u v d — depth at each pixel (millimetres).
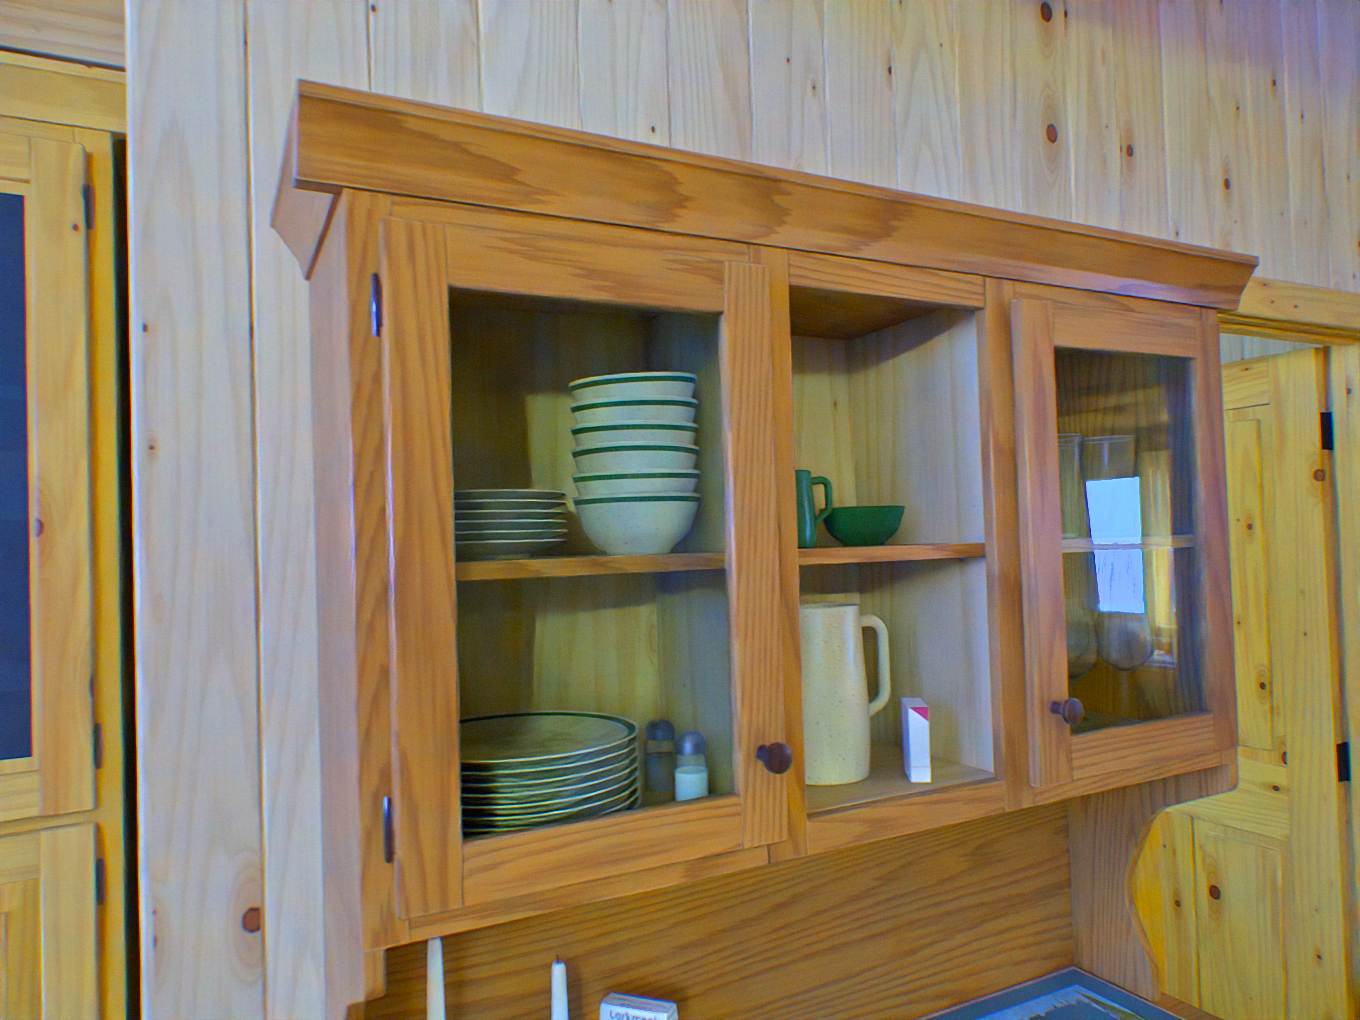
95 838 1145
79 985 1126
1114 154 1742
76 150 1157
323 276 955
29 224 1138
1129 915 1492
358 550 805
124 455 1297
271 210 1045
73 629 1137
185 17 1038
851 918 1382
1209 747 1288
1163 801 1435
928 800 1084
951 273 1131
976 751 1203
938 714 1264
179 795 1007
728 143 1356
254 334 1060
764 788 959
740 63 1371
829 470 1398
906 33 1520
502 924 1144
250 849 1037
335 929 958
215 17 1052
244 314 1054
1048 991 1490
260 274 1063
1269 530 2308
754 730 956
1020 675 1158
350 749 833
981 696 1193
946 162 1549
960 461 1219
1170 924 2541
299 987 1054
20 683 1116
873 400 1375
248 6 1070
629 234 935
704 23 1345
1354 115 2124
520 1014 1150
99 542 1170
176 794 1006
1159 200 1797
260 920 1039
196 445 1027
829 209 1018
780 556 1003
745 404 965
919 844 1446
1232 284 1353
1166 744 1247
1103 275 1238
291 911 1053
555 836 855
